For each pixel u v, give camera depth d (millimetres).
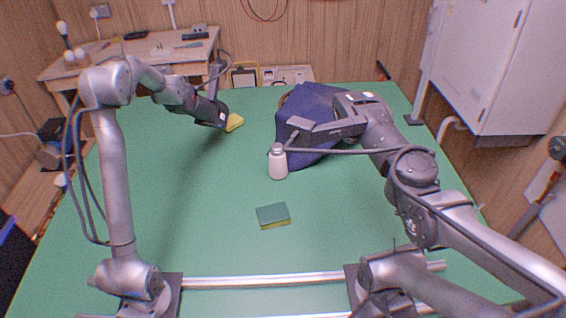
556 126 1067
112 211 464
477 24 1028
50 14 1712
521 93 985
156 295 504
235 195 826
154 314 538
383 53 2053
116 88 414
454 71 1244
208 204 807
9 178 1417
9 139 1424
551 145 910
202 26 1786
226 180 871
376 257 484
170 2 1759
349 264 627
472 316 279
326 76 2185
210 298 612
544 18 778
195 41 1701
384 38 1975
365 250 678
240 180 868
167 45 1691
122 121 1142
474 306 285
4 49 1355
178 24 1894
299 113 892
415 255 487
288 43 2008
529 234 1251
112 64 422
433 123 2248
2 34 1329
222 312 589
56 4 1721
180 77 646
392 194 410
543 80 939
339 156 923
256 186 847
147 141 1033
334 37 1977
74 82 1632
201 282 619
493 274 246
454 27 1195
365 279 490
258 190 836
